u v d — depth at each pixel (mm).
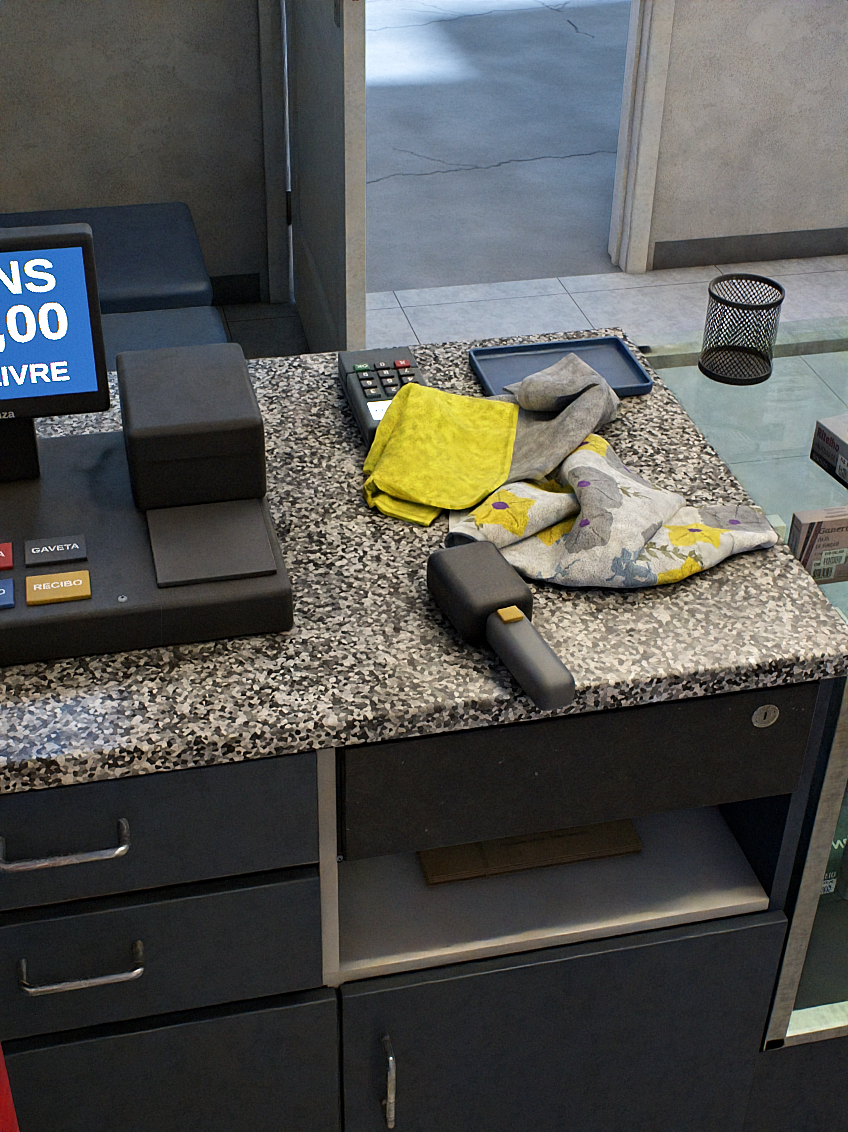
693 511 1473
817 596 1369
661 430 1609
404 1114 1534
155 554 1316
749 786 1378
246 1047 1422
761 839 1503
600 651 1298
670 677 1276
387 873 1519
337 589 1364
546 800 1329
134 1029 1380
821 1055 1672
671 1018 1546
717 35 3851
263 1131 1498
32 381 1339
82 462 1448
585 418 1514
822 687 1352
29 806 1201
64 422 1599
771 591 1374
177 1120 1458
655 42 3811
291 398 1651
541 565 1380
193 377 1411
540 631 1319
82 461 1449
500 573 1311
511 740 1280
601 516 1378
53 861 1192
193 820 1249
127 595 1275
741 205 4135
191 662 1276
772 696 1321
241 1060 1431
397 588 1367
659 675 1274
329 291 3293
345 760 1250
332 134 3020
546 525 1418
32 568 1305
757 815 1506
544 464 1478
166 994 1357
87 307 1312
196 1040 1401
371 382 1608
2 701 1230
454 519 1453
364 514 1466
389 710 1230
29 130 3596
